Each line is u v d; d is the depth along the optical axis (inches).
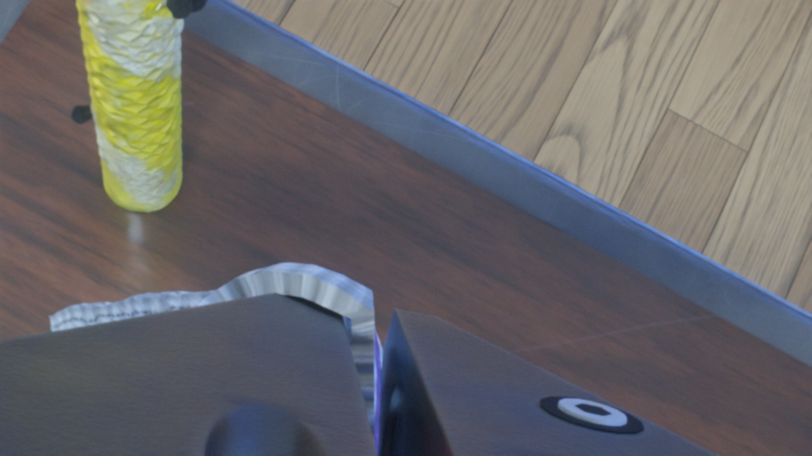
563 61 52.14
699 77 52.73
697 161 51.74
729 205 51.42
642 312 19.60
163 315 4.61
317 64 20.03
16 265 18.60
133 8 13.45
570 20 52.65
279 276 5.31
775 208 51.64
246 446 3.72
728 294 19.89
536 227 19.74
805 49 53.70
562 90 51.80
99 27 13.91
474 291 19.36
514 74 51.72
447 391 4.48
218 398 3.87
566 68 52.08
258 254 19.10
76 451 3.22
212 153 19.41
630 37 52.79
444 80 51.28
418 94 50.99
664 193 51.20
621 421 4.49
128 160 17.24
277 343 4.59
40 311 18.48
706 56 53.02
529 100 51.51
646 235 20.01
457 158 19.91
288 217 19.30
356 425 3.91
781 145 52.40
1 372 3.65
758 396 19.48
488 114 51.14
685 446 4.44
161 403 3.71
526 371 4.97
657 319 19.60
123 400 3.66
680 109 52.24
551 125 51.36
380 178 19.63
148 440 3.41
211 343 4.41
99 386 3.73
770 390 19.53
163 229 19.02
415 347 4.96
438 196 19.67
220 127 19.53
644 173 51.32
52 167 19.05
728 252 50.90
